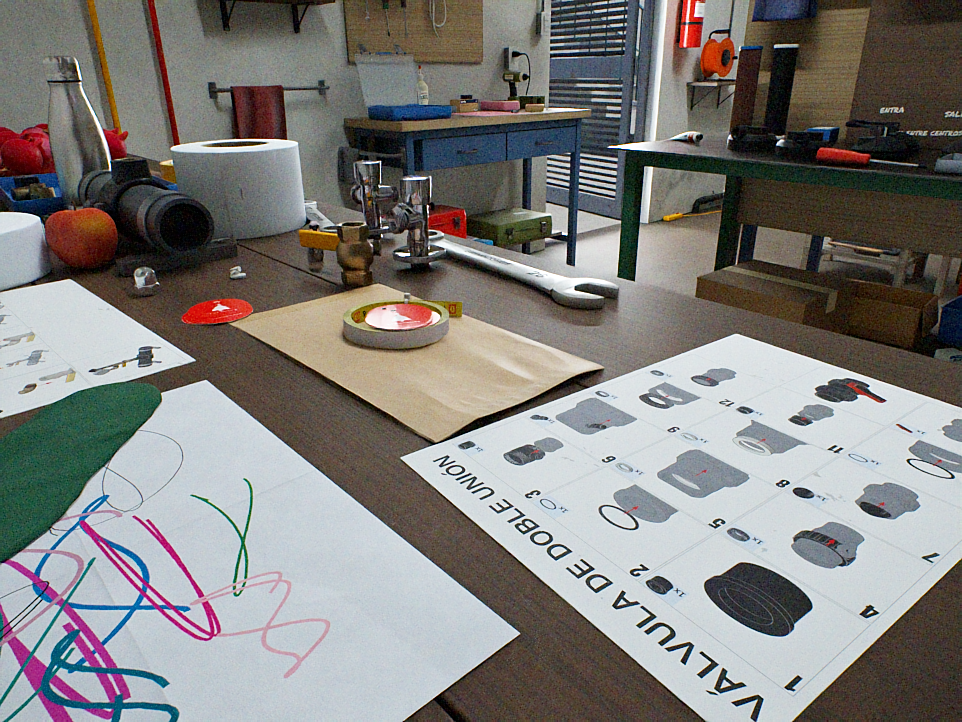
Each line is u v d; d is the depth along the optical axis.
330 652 0.236
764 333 0.516
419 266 0.695
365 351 0.476
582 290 0.608
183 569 0.276
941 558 0.278
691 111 4.835
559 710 0.214
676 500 0.317
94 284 0.655
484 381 0.439
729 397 0.415
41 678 0.227
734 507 0.311
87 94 2.343
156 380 0.448
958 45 1.555
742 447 0.360
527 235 3.485
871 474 0.335
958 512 0.306
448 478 0.336
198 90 2.581
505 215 3.553
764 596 0.259
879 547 0.284
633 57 4.547
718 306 0.576
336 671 0.228
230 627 0.247
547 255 4.056
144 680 0.226
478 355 0.473
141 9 2.379
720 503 0.314
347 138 3.062
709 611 0.252
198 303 0.598
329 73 2.916
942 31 1.570
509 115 3.063
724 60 4.586
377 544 0.289
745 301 1.819
